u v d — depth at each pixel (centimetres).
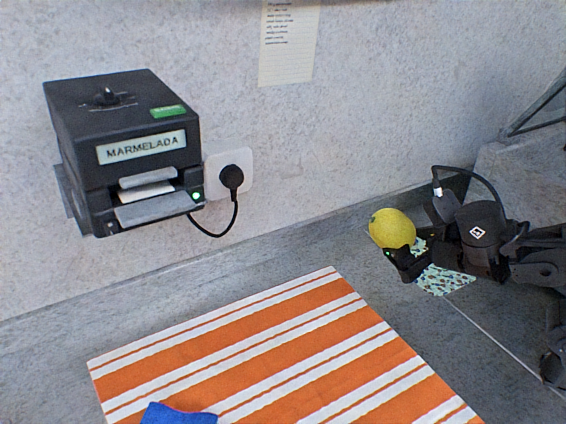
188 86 70.1
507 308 87.9
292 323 82.5
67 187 60.6
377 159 101.1
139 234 78.9
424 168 111.7
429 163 111.7
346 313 84.9
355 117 91.4
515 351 79.8
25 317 73.7
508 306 88.3
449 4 89.3
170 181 55.6
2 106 58.8
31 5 55.1
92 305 78.8
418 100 98.4
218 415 67.9
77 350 76.2
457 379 74.7
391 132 99.1
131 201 52.0
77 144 45.3
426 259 76.3
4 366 73.4
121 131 46.9
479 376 75.4
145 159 49.7
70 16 57.7
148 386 71.3
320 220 98.4
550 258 63.3
